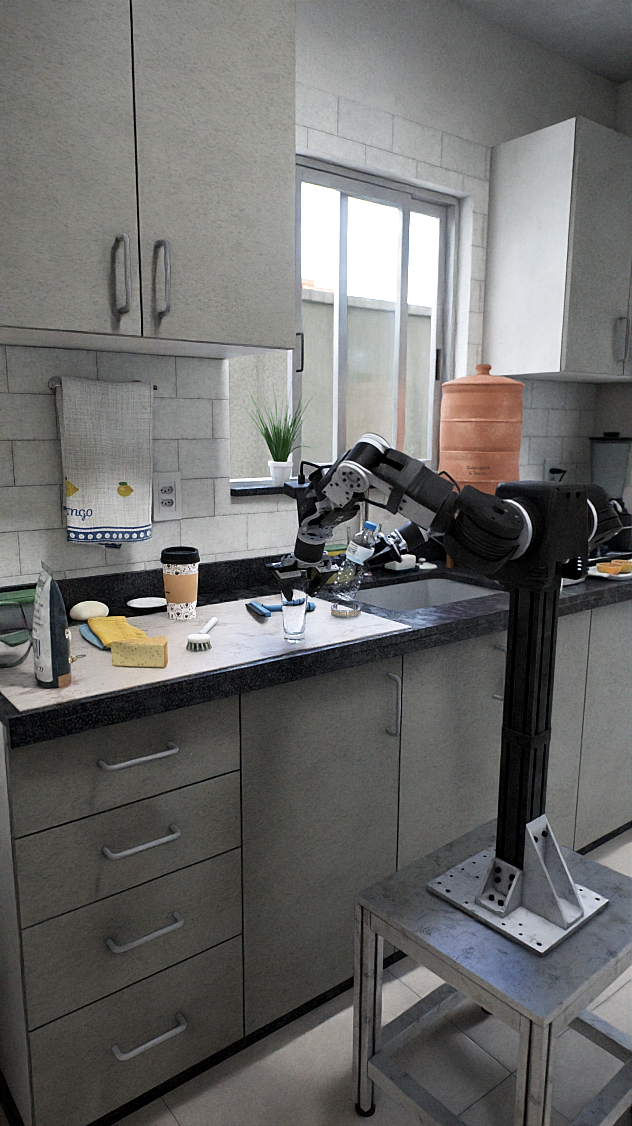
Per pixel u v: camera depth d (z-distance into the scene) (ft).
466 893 4.618
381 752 5.492
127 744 4.237
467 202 7.867
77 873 4.170
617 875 4.869
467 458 7.326
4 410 5.351
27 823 3.953
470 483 7.347
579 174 7.127
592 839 7.517
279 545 6.974
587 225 7.314
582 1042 5.492
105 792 4.199
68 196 4.387
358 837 5.481
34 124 4.221
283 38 5.064
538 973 3.992
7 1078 4.703
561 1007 3.783
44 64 4.206
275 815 4.972
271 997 5.197
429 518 3.871
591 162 7.208
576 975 3.979
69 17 4.247
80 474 5.472
